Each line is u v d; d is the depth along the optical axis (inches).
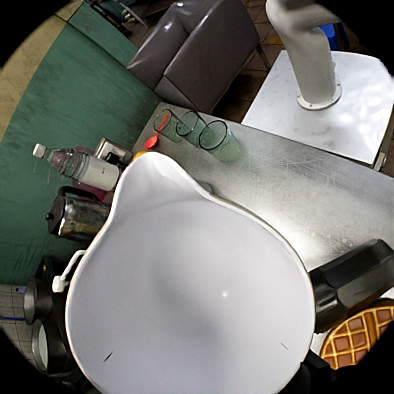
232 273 4.98
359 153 17.21
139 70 61.03
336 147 18.63
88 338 2.93
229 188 18.60
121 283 4.34
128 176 2.43
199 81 48.56
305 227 13.89
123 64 64.04
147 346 4.02
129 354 3.62
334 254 12.32
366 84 18.01
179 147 24.56
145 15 129.65
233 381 3.29
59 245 81.90
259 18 71.76
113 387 2.65
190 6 49.70
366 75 18.14
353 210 12.32
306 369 2.35
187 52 42.97
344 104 19.08
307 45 14.53
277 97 24.25
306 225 13.88
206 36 43.11
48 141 62.59
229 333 4.34
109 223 2.43
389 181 11.36
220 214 4.29
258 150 17.90
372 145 16.64
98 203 24.53
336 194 13.22
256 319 4.15
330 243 12.65
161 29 56.68
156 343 4.18
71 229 21.23
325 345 9.96
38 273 77.22
